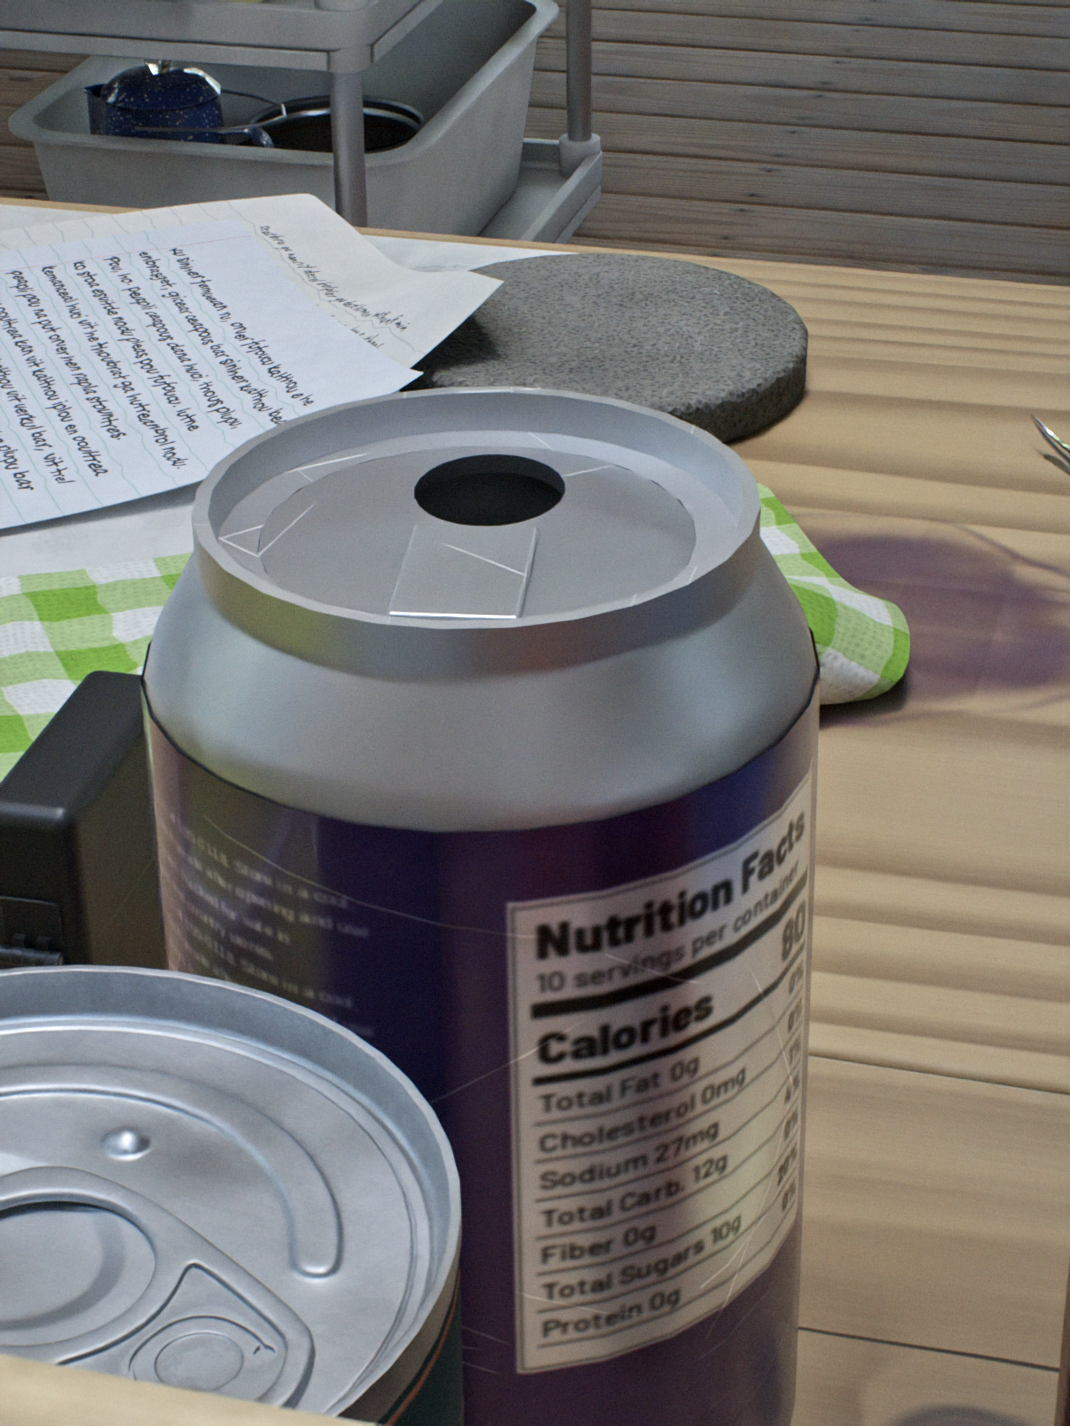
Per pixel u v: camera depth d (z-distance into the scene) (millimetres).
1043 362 627
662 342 609
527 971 271
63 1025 252
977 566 542
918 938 438
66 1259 226
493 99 2815
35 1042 250
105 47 2333
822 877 453
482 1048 275
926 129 3625
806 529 559
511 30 2968
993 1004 423
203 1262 223
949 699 501
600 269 645
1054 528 557
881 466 583
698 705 270
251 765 271
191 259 683
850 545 551
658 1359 299
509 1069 276
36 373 626
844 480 578
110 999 253
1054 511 564
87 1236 228
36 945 372
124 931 383
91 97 2681
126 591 536
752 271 676
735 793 273
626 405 303
